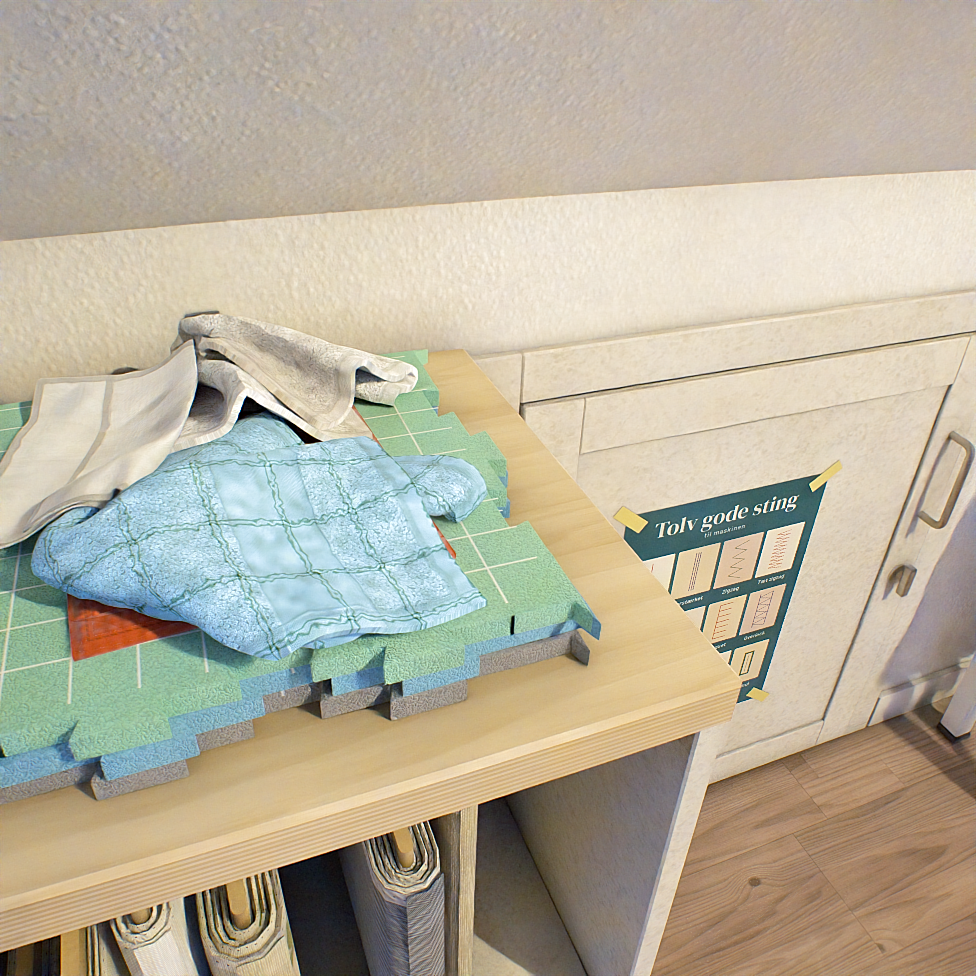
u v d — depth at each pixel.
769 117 0.622
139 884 0.304
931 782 1.262
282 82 0.459
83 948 0.382
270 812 0.320
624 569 0.451
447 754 0.346
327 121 0.501
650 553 0.912
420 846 0.451
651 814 0.467
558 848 0.633
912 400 0.943
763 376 0.824
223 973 0.420
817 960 1.032
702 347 0.780
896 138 0.703
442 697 0.363
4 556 0.386
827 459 0.941
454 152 0.565
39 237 0.533
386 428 0.497
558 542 0.469
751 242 0.751
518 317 0.702
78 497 0.375
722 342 0.786
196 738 0.337
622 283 0.722
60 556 0.336
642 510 0.871
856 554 1.067
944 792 1.247
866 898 1.103
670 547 0.919
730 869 1.134
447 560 0.386
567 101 0.542
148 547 0.331
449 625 0.359
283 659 0.346
